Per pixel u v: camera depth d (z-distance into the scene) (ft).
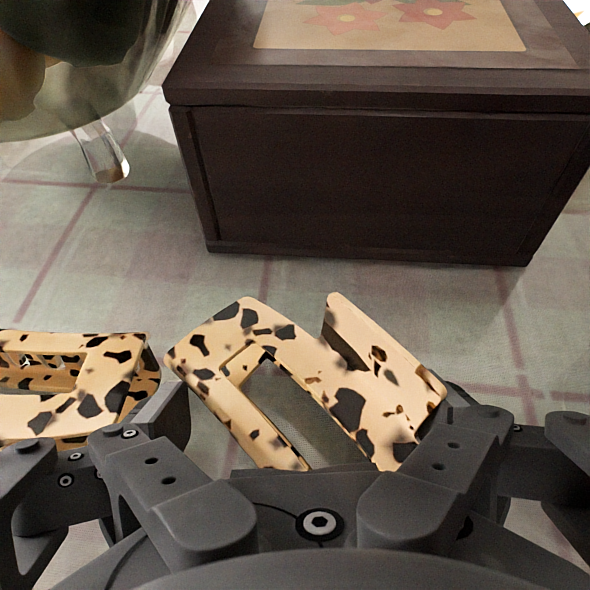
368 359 0.452
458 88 0.474
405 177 0.572
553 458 0.323
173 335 0.655
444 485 0.228
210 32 0.578
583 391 0.583
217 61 0.523
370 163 0.559
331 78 0.492
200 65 0.520
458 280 0.706
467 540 0.213
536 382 0.593
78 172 0.911
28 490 0.292
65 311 0.687
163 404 0.414
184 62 0.526
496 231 0.635
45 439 0.342
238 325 0.524
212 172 0.591
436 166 0.554
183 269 0.736
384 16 0.595
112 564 0.208
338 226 0.654
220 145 0.555
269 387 0.598
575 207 0.807
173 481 0.250
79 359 0.573
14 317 0.682
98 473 0.329
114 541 0.311
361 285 0.705
